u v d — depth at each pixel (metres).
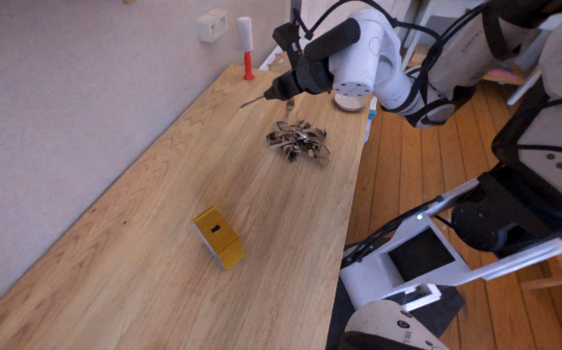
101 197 0.616
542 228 0.363
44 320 0.446
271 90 0.532
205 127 0.791
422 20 1.930
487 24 0.385
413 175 1.635
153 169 0.676
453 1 1.784
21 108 0.429
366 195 1.530
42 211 0.510
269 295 0.475
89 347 0.421
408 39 2.364
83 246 0.535
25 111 0.436
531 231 0.378
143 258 0.519
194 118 0.820
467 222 0.482
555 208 0.362
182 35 0.755
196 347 0.422
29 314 0.452
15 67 0.406
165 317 0.450
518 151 0.356
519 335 1.065
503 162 0.403
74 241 0.542
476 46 0.411
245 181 0.652
